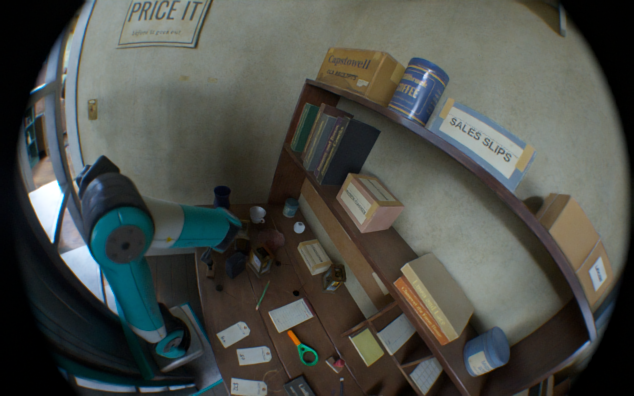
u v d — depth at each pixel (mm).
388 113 384
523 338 196
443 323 288
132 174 691
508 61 221
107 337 135
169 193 913
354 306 729
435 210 483
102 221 88
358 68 464
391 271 427
